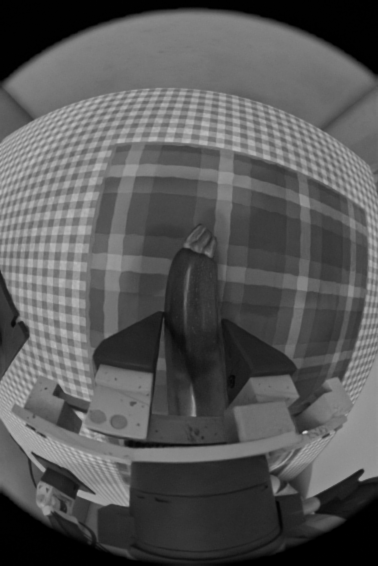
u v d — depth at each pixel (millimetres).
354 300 156
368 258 154
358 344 165
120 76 198
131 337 80
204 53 133
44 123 106
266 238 142
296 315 150
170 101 122
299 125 133
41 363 137
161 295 140
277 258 144
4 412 137
